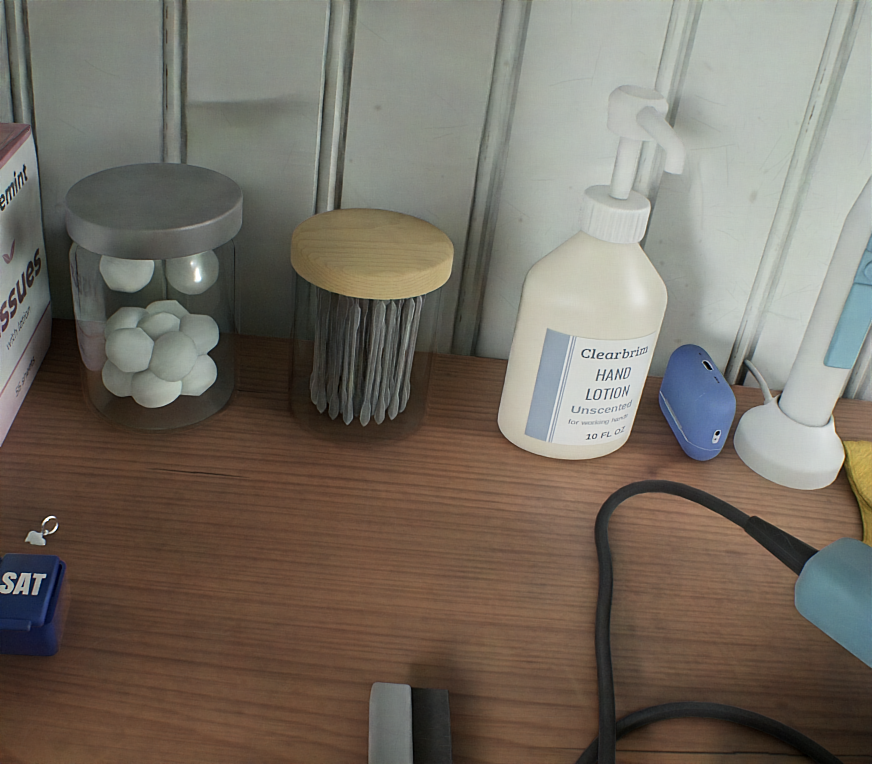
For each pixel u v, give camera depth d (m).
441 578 0.391
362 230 0.433
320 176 0.487
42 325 0.477
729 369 0.556
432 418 0.483
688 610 0.391
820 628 0.350
